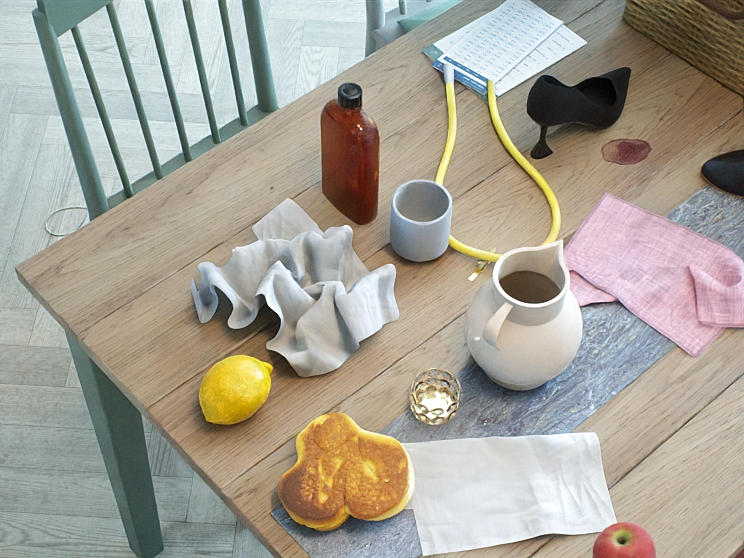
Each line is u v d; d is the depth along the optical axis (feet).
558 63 6.865
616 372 5.673
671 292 5.904
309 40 10.641
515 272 5.476
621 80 6.609
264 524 5.227
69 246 6.090
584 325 5.825
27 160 9.815
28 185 9.662
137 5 10.888
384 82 6.769
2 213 9.495
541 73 6.818
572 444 5.372
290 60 10.496
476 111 6.645
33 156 9.840
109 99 10.214
